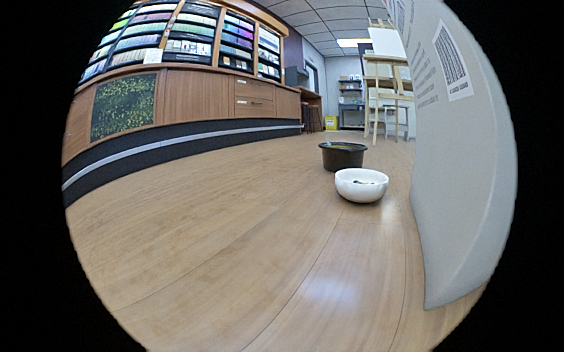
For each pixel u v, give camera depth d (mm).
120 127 583
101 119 383
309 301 134
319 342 79
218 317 103
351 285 147
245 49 1964
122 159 657
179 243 216
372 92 3181
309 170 632
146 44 626
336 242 231
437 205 151
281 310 123
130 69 477
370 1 1399
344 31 3139
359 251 204
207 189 468
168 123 966
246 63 2059
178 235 237
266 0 1827
